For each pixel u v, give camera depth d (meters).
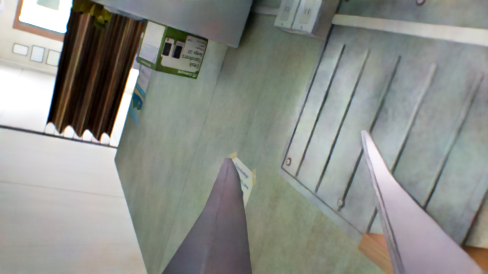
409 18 0.668
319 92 0.840
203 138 1.357
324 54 0.851
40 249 2.517
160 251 1.499
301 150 0.854
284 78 0.983
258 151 1.021
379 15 0.731
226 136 1.203
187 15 1.101
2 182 3.147
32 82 6.383
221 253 0.151
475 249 0.446
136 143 2.163
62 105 2.384
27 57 7.082
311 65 0.895
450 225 0.534
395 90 0.662
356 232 0.670
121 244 2.855
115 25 2.474
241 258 0.168
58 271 2.377
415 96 0.625
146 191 1.816
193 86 1.550
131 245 2.884
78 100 2.504
